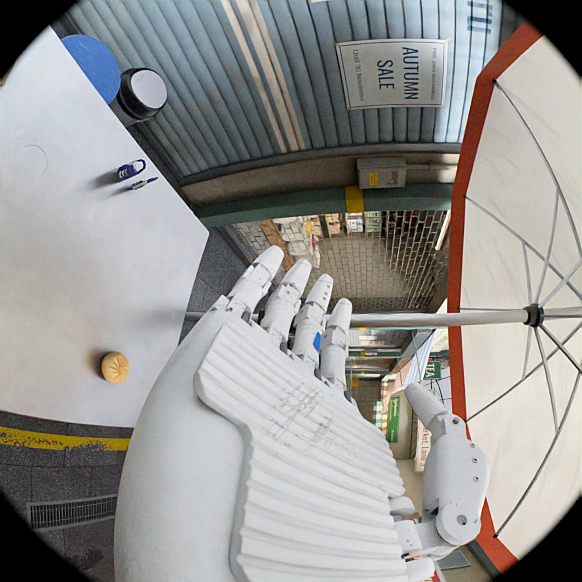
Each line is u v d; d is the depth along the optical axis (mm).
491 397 1118
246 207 1905
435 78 940
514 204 932
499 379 1084
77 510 818
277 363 66
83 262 343
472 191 1286
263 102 1259
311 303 152
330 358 128
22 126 190
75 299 327
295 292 143
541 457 576
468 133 993
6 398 185
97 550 713
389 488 52
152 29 782
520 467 663
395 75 991
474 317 697
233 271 2814
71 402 294
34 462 629
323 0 683
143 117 1005
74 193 313
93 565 623
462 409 1337
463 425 86
